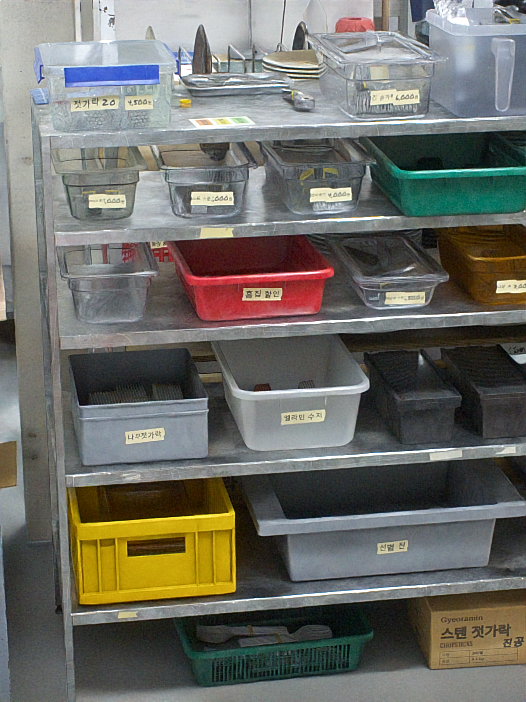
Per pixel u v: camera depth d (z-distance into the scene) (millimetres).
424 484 3701
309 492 3663
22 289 3843
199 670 3399
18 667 3501
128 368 3455
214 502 3481
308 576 3360
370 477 3678
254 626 3627
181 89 3365
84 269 3478
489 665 3490
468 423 3389
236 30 5524
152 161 3566
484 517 3352
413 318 3171
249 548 3511
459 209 3091
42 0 3653
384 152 3369
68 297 3295
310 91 3335
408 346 3705
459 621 3450
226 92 3290
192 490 3645
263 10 5518
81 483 3165
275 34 5549
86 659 3531
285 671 3479
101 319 3163
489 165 3352
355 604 3558
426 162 3313
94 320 3157
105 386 3458
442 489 3711
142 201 3221
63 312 3205
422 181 3056
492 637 3470
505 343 3743
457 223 3127
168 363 3466
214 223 3063
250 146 3701
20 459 4555
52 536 3661
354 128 3040
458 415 3431
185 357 3466
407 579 3372
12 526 4153
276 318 3161
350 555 3357
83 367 3439
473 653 3477
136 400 3363
